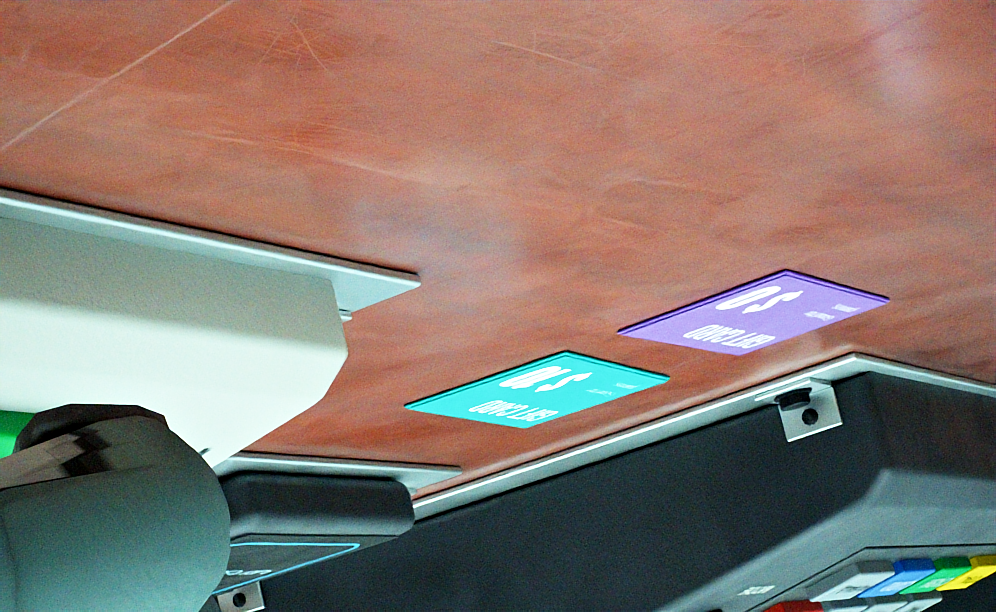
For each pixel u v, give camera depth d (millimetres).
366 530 722
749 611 863
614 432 781
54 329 395
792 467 775
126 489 126
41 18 315
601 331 614
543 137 429
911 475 779
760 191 508
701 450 793
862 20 405
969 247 624
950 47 434
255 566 735
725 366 710
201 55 345
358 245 472
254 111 376
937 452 812
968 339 776
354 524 712
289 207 434
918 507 810
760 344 680
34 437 133
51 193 390
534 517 823
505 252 507
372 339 558
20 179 379
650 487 801
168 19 327
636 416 760
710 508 789
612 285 563
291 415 482
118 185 395
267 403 467
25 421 412
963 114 485
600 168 459
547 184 461
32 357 394
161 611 128
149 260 423
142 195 404
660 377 695
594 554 809
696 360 688
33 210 388
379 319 539
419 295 526
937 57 438
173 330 424
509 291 543
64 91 345
